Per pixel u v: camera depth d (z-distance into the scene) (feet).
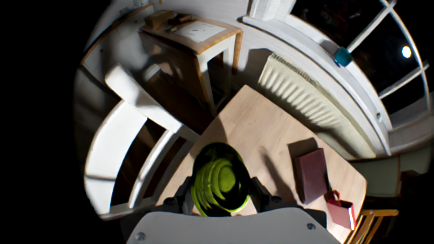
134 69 2.017
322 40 1.177
